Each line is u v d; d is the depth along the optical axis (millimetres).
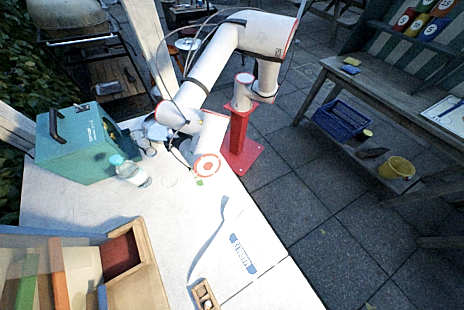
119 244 514
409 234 1269
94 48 1585
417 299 1049
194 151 420
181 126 406
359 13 4345
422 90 1076
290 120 1923
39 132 513
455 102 996
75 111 571
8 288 264
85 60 1453
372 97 1101
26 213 570
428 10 902
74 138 506
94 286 426
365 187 1478
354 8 4571
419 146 1787
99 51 1583
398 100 1010
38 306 296
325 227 1270
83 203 598
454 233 1290
